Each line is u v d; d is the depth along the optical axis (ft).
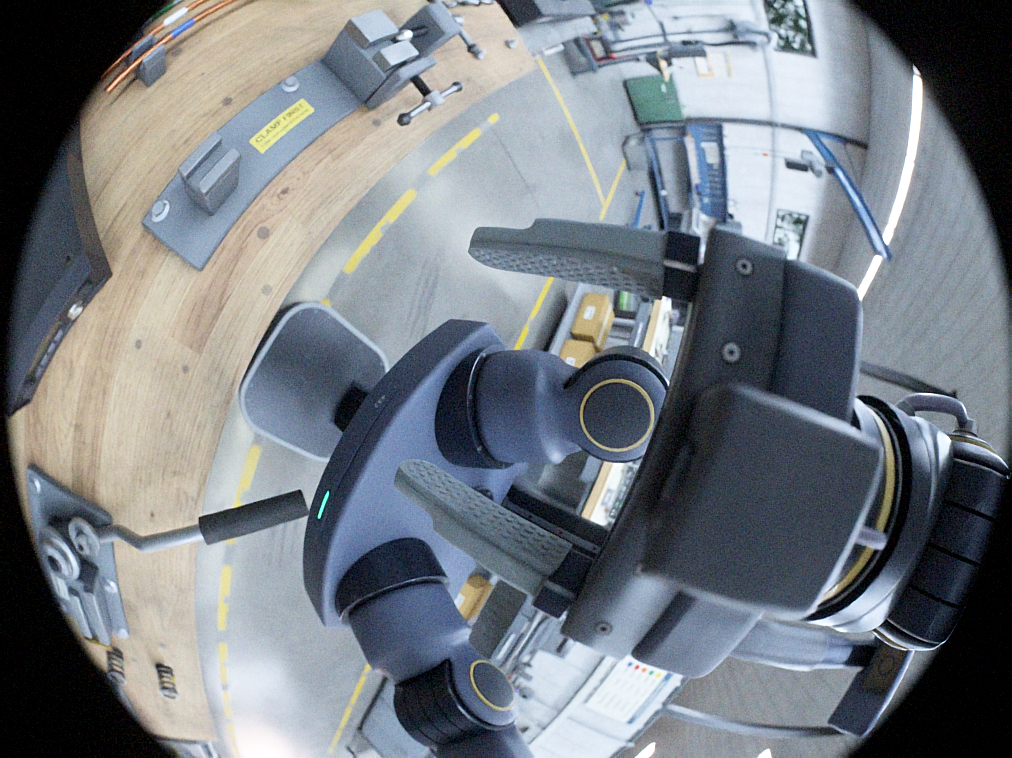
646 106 9.714
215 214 0.433
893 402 4.528
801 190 8.815
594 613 0.171
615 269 0.250
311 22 0.299
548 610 0.216
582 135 7.087
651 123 11.226
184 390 0.486
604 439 0.817
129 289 0.267
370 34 0.369
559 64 5.328
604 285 0.299
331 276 3.160
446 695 0.495
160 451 0.409
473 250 0.333
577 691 4.308
